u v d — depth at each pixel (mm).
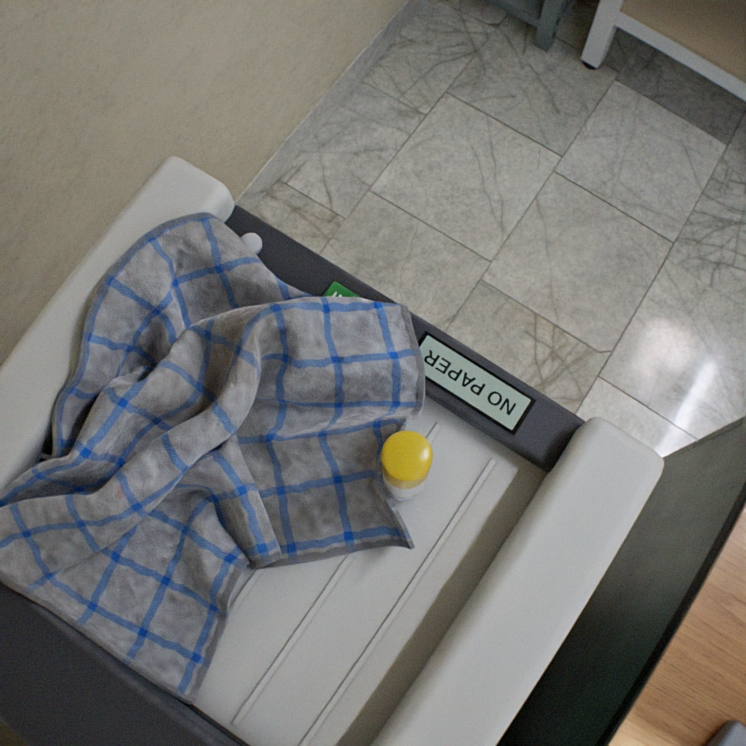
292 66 1381
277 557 434
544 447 458
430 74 1687
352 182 1611
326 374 452
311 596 448
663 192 1605
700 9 1473
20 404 440
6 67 779
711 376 1492
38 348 449
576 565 413
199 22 1052
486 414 463
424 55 1703
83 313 455
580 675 877
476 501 463
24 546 422
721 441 921
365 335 469
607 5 1485
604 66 1697
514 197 1600
